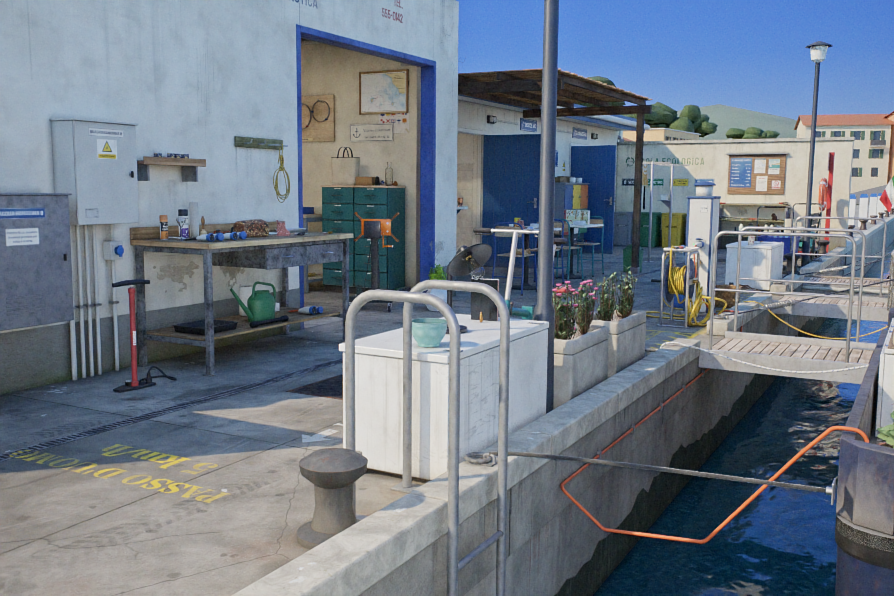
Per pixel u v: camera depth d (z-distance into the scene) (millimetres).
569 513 4359
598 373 5096
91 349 5642
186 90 6259
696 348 6204
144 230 5983
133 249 5937
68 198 5322
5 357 5165
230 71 6632
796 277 11306
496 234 10217
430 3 9130
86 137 5311
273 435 4359
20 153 5165
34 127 5233
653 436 5668
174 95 6164
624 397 4929
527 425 4135
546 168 4451
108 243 5688
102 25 5605
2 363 5151
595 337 5006
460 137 13946
